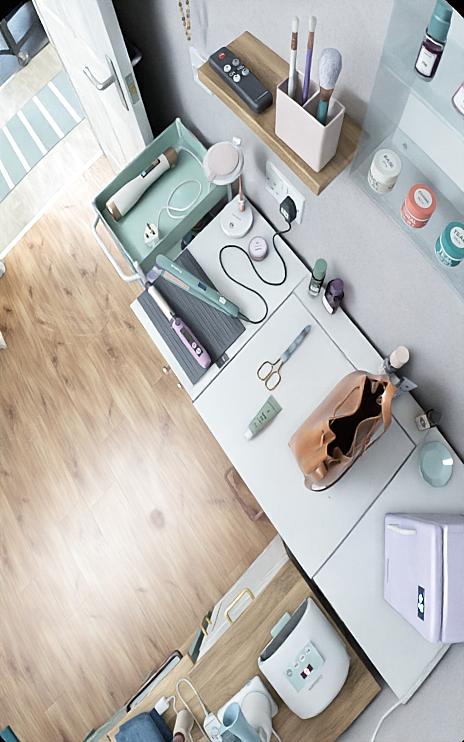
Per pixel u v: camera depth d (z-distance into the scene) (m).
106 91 1.068
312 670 0.777
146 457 1.662
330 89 0.417
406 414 0.860
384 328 0.841
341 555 0.805
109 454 1.681
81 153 2.111
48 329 1.859
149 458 1.660
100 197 1.019
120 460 1.670
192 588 1.520
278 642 0.878
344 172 0.640
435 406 0.832
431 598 0.543
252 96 0.546
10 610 1.558
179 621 1.494
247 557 1.528
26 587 1.577
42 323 1.871
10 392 1.802
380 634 0.758
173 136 1.074
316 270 0.824
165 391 1.723
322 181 0.518
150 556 1.564
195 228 1.348
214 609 1.356
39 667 1.489
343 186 0.667
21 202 2.079
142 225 1.035
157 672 1.132
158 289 0.991
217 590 1.509
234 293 0.971
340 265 0.849
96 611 1.530
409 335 0.765
